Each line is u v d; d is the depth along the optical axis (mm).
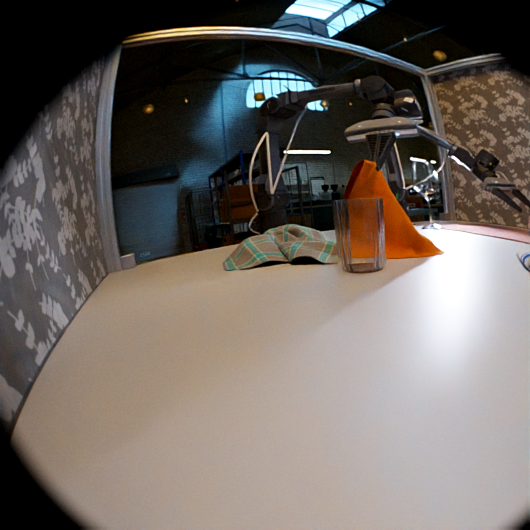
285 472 100
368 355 184
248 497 87
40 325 205
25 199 182
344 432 120
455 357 166
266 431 125
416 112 493
